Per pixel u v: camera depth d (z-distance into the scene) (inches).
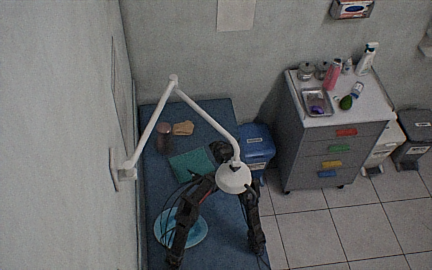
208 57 98.15
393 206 120.63
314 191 123.06
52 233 23.25
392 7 93.83
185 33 91.61
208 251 82.13
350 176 115.43
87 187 34.29
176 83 60.72
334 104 96.40
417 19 97.72
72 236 27.73
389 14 95.34
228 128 101.89
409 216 118.73
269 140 114.05
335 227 115.94
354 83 100.97
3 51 18.43
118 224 51.37
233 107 113.95
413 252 111.95
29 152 20.65
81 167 32.66
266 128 116.81
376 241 113.65
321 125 92.83
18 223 18.30
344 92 98.95
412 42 103.55
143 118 103.25
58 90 27.64
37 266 20.25
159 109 56.60
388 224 116.96
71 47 33.13
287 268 108.23
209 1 85.92
